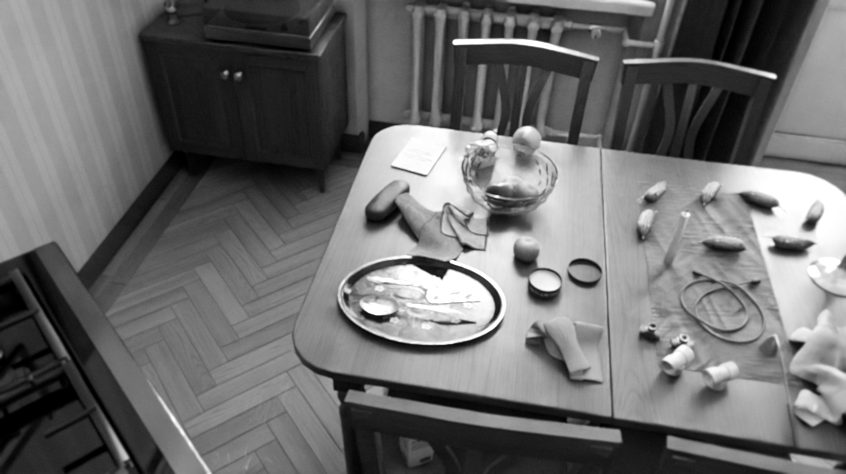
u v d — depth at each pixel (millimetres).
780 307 1525
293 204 2927
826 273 1589
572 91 3018
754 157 2758
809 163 3311
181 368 2259
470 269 1558
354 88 3030
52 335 1170
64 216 2327
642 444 1555
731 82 1979
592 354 1397
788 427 1289
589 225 1715
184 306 2466
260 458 2025
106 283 2537
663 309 1506
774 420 1299
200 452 2033
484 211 1741
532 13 2765
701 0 2404
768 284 1578
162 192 2952
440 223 1681
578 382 1349
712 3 2378
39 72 2109
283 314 2454
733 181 1881
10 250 2090
